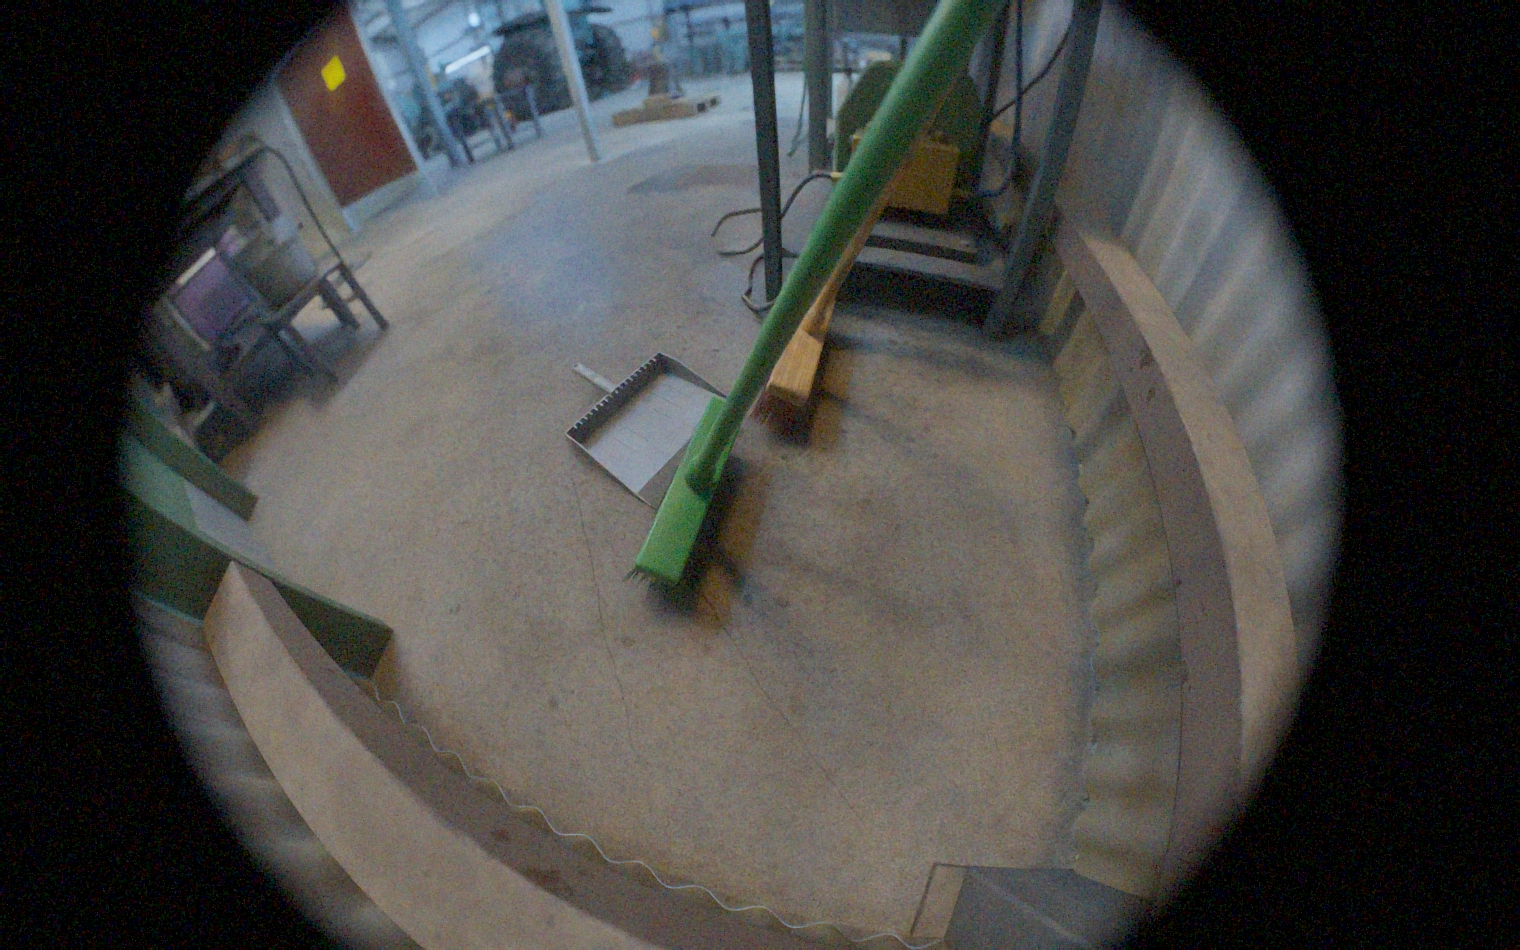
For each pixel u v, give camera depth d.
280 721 0.176
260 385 1.221
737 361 0.780
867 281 0.906
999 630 0.455
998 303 0.680
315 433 0.878
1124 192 0.408
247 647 0.210
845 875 0.324
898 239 0.724
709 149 1.810
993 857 0.302
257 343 0.908
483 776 0.410
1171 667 0.270
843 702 0.438
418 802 0.157
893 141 0.142
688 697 0.461
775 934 0.151
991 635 0.454
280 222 0.668
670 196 1.389
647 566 0.441
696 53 5.282
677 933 0.134
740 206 1.246
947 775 0.371
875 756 0.398
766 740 0.424
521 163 2.499
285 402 1.042
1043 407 0.646
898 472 0.605
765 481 0.622
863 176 0.162
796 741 0.420
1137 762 0.256
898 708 0.425
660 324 0.879
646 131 2.417
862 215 0.181
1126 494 0.420
